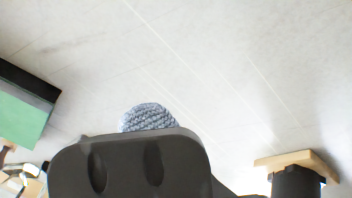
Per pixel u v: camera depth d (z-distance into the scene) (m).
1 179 0.908
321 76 0.251
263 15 0.219
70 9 0.263
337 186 0.401
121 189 0.080
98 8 0.254
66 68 0.338
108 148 0.080
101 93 0.361
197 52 0.266
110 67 0.316
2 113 0.427
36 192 0.916
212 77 0.288
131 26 0.261
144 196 0.080
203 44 0.257
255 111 0.313
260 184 0.456
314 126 0.308
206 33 0.246
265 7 0.213
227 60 0.265
